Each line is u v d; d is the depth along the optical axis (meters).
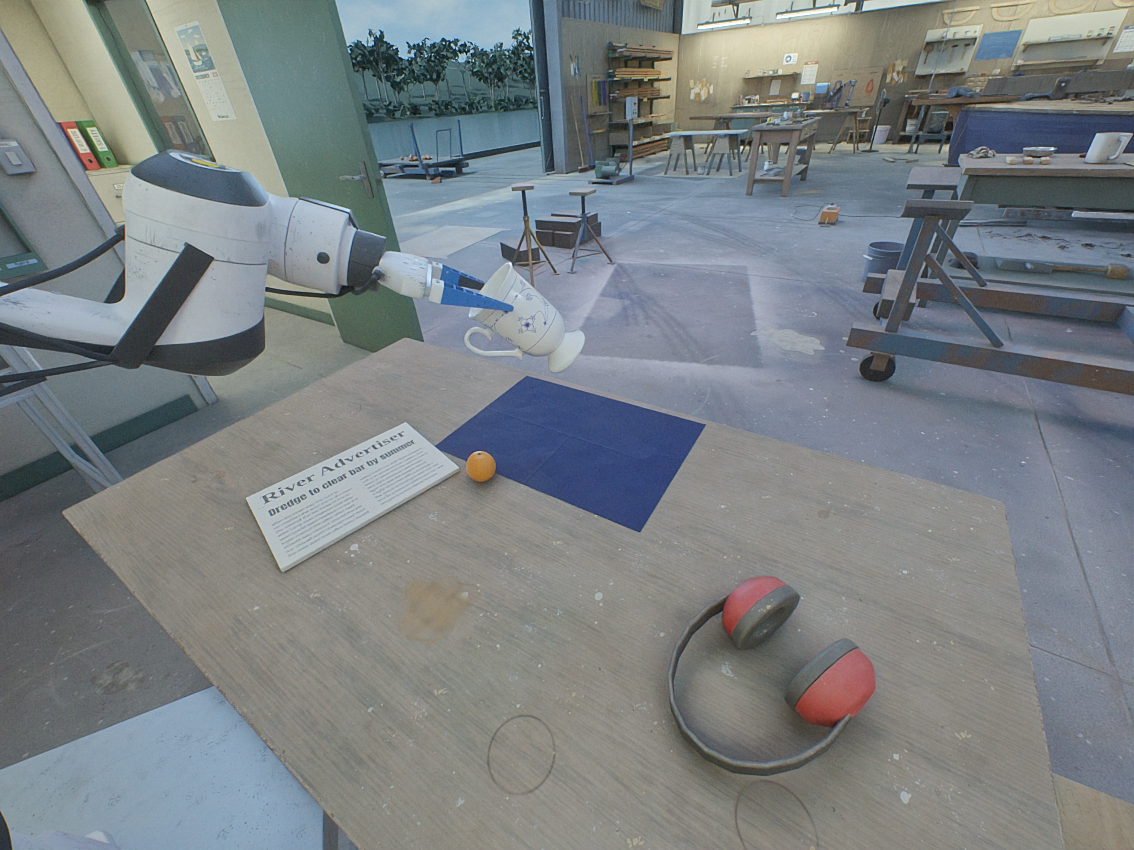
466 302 0.499
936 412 2.060
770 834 0.387
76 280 1.954
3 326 0.299
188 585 0.631
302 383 2.635
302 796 0.524
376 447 0.852
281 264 0.460
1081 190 2.374
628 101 7.459
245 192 0.377
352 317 2.826
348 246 0.478
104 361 0.350
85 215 1.927
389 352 1.202
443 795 0.422
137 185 0.341
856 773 0.417
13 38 3.302
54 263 1.889
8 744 1.157
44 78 3.464
